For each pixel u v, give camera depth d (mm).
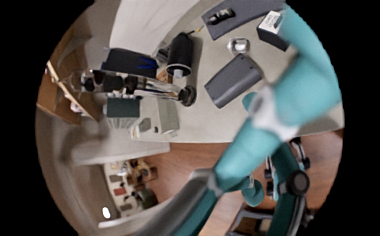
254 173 809
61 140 559
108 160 1143
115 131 1323
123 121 752
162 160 2397
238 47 129
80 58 206
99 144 1088
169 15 208
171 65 205
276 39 71
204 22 189
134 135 858
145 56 420
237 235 419
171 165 2057
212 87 166
